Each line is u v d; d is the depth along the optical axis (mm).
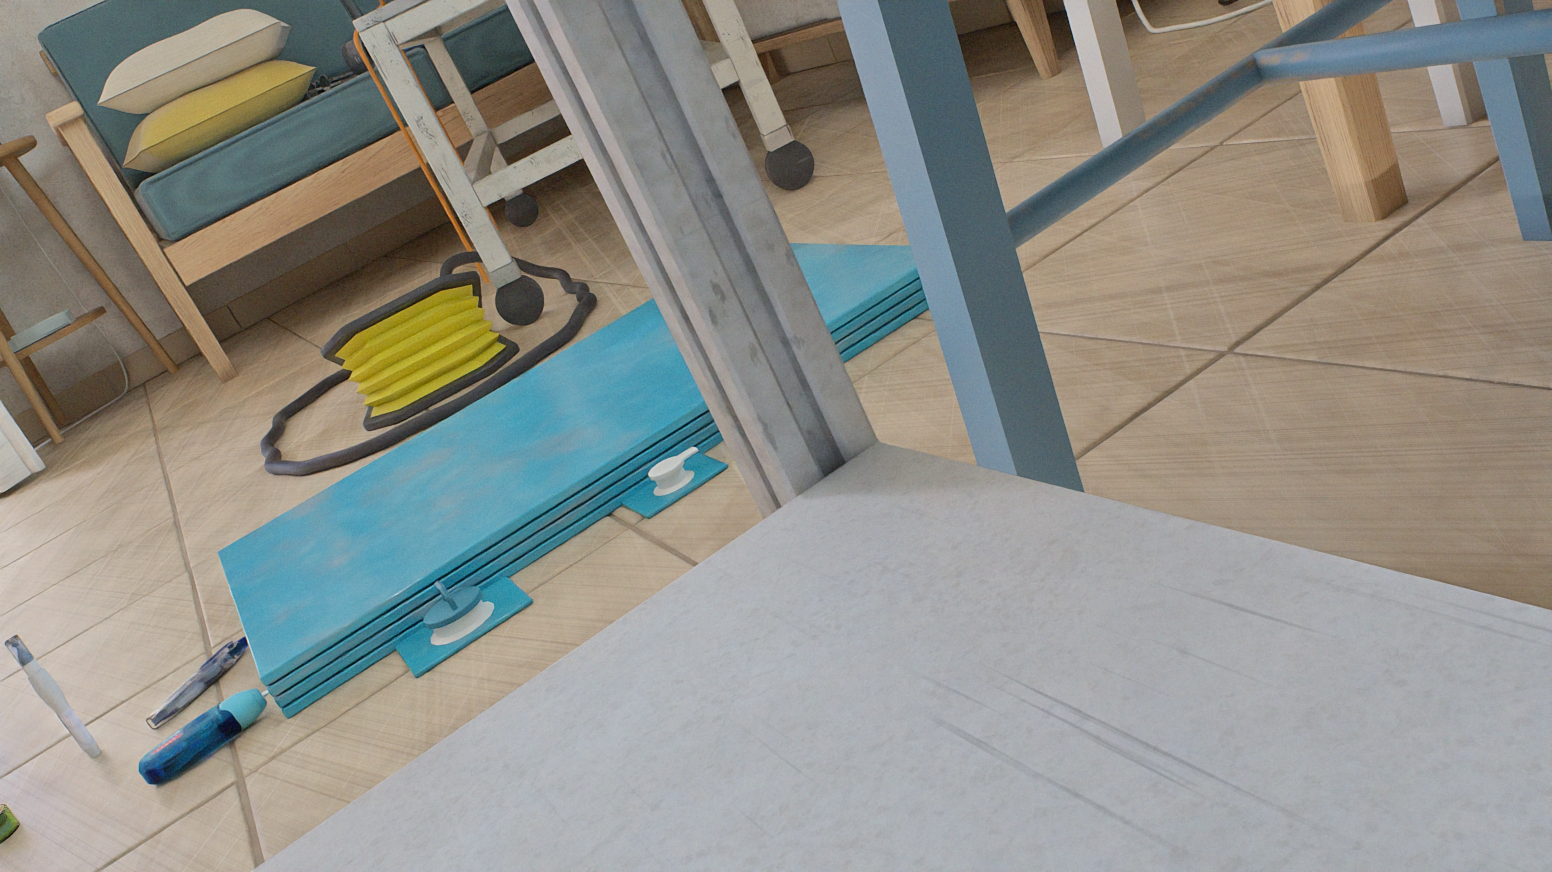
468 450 1343
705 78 351
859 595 312
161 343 3411
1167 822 207
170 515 1881
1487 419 692
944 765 243
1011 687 255
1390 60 634
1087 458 842
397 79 1845
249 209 2756
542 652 943
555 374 1465
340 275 3573
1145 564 272
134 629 1451
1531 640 208
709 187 363
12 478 2714
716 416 396
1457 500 644
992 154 1651
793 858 239
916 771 245
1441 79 1054
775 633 314
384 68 1838
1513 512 618
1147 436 834
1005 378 647
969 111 617
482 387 1679
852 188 1832
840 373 381
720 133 355
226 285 3465
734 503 1029
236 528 1650
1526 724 194
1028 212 653
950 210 620
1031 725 242
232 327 3477
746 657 310
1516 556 591
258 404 2381
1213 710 225
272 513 1638
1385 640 222
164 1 3159
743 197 361
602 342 1502
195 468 2108
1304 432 759
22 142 2934
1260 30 1605
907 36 598
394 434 1672
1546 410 677
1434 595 227
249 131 2757
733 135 357
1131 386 907
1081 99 1697
